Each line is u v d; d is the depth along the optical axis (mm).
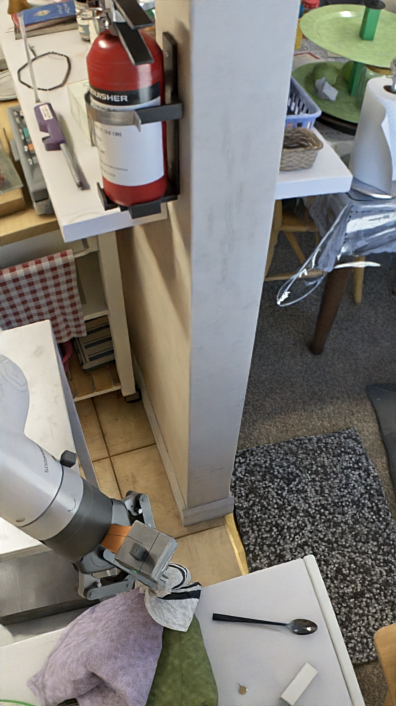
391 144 1147
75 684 898
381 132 1106
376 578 1845
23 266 1221
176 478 1839
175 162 717
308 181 872
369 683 1779
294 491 1921
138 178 705
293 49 516
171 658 921
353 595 1836
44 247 1264
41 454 584
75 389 1874
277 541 1885
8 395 579
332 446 1948
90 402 2028
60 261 1228
